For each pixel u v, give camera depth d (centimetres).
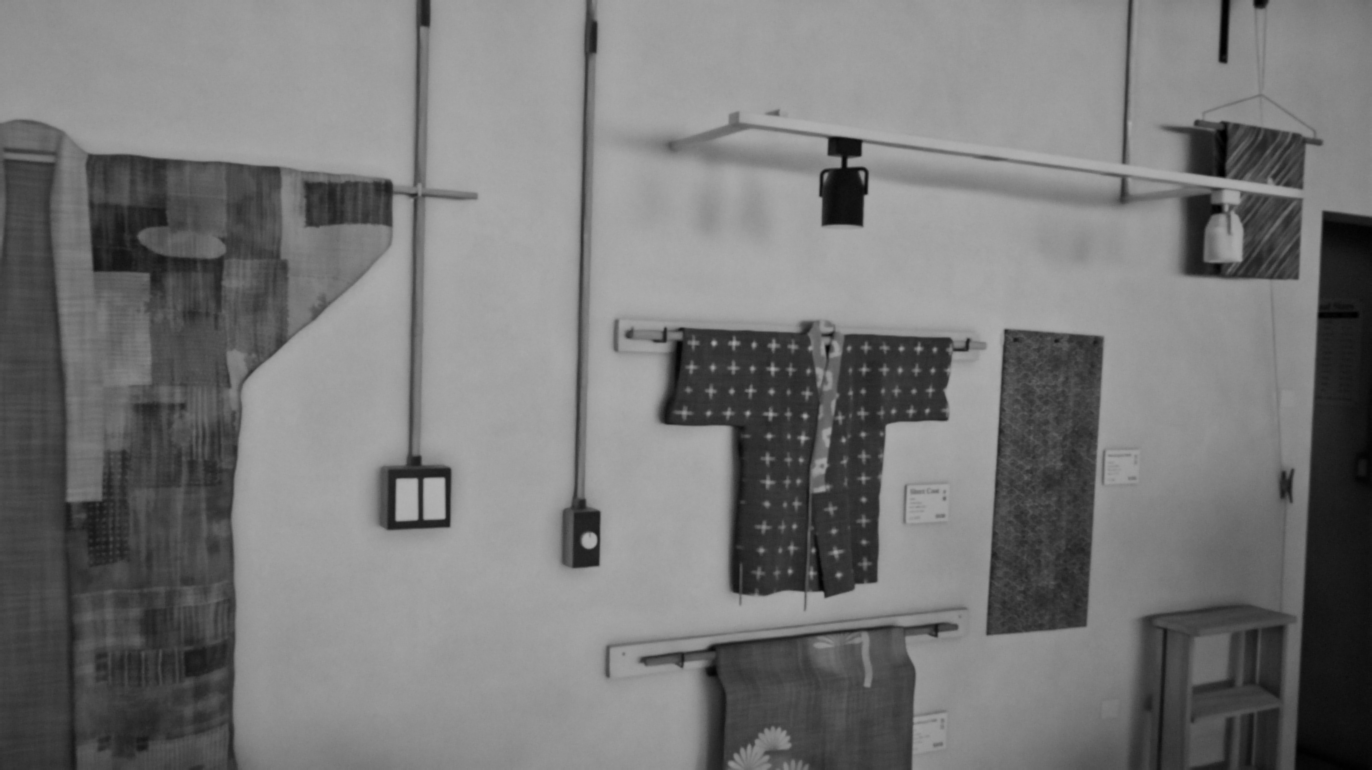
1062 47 286.4
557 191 226.3
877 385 256.2
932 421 272.6
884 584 268.2
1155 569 310.8
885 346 256.9
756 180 247.1
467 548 221.1
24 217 181.5
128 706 188.2
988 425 280.7
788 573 249.4
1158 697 304.9
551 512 228.8
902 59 263.6
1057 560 293.1
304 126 203.6
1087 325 294.7
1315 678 472.6
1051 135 286.0
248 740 204.0
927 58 267.0
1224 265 297.2
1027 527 287.8
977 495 280.1
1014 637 288.0
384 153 210.3
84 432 184.0
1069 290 291.2
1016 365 283.7
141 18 190.7
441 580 219.0
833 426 249.7
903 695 259.3
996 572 283.9
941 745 277.6
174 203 188.7
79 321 182.9
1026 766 292.0
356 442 210.4
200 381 191.0
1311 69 331.9
